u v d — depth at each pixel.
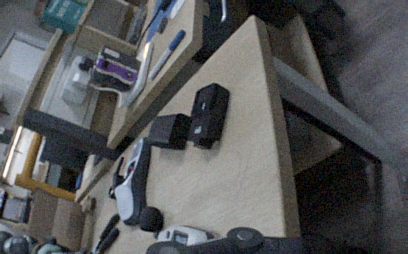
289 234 0.277
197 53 0.586
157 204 0.528
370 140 0.644
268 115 0.355
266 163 0.330
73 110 0.839
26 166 1.734
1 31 3.691
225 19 0.665
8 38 3.714
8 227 2.739
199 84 0.548
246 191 0.342
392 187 0.858
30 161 1.781
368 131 0.638
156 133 0.553
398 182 0.844
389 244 0.792
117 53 0.718
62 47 0.925
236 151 0.385
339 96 1.187
